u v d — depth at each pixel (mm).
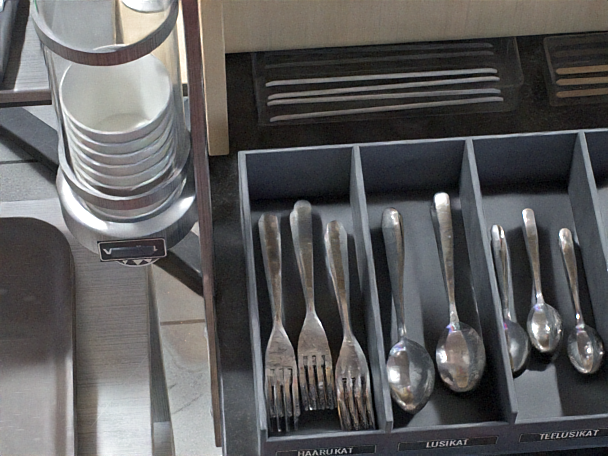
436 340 1356
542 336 1345
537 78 1506
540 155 1406
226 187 1441
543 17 1510
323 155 1380
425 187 1433
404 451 1284
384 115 1483
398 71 1510
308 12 1478
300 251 1377
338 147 1373
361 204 1342
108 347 1582
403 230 1398
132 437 1532
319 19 1487
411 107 1479
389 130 1474
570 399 1328
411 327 1363
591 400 1328
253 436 1314
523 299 1377
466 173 1382
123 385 1560
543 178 1436
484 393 1331
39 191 2517
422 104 1479
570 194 1425
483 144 1385
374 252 1401
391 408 1245
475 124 1478
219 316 1372
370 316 1307
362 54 1520
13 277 1584
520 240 1408
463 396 1317
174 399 2330
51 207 1667
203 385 2342
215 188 1440
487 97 1484
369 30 1506
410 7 1483
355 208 1378
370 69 1511
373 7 1479
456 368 1327
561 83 1496
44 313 1563
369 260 1314
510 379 1258
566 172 1431
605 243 1323
